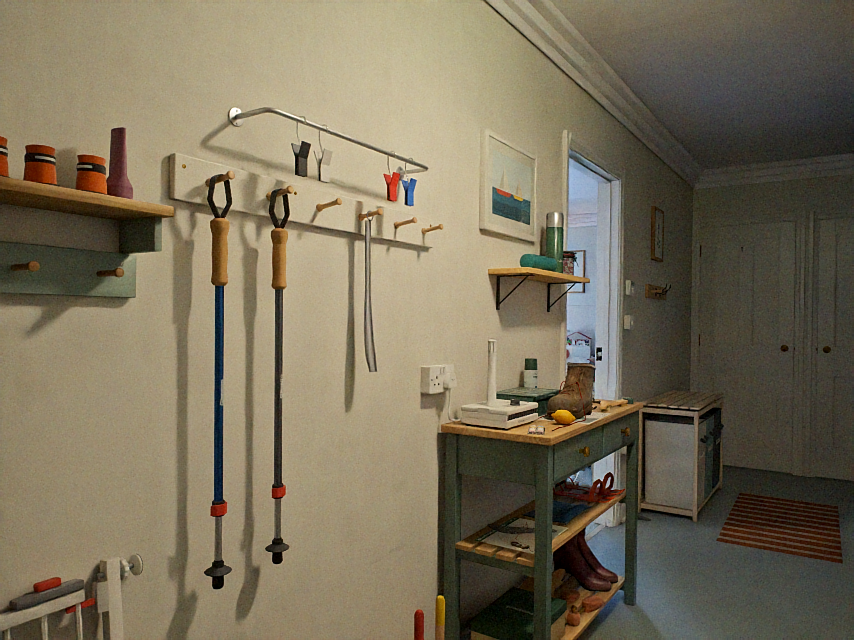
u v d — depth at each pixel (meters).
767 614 2.581
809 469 4.931
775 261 5.090
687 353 5.319
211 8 1.309
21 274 0.998
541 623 1.861
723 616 2.558
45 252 1.027
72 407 1.084
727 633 2.418
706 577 2.950
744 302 5.202
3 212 0.991
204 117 1.298
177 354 1.253
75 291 1.068
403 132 1.879
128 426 1.170
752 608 2.634
